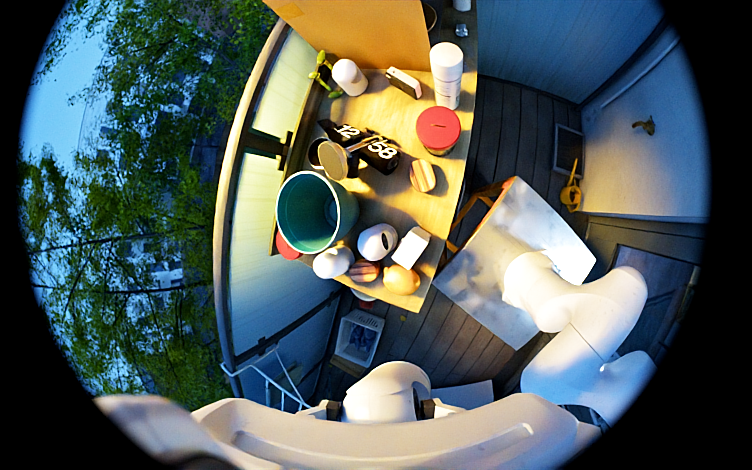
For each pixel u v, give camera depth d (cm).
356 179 55.9
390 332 128.9
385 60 50.5
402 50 43.8
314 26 39.8
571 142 86.8
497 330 40.4
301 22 38.3
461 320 110.6
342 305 146.2
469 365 100.3
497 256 44.3
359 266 49.6
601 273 51.1
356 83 52.6
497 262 44.0
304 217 52.6
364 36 41.4
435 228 46.8
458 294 47.1
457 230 120.3
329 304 123.7
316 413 7.3
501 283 42.7
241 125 43.6
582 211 78.9
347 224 43.0
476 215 116.4
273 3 30.8
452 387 93.9
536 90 96.1
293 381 65.1
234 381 45.1
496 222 45.5
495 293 42.9
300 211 51.9
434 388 106.1
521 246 41.8
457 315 112.4
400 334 125.8
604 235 58.8
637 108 25.8
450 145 36.9
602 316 8.2
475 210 116.9
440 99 43.5
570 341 10.6
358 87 54.5
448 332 112.6
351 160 48.4
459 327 110.2
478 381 93.1
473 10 44.9
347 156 43.3
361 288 52.6
